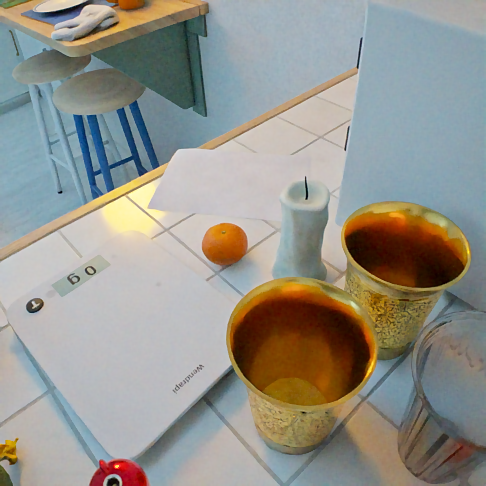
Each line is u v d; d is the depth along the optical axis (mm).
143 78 1243
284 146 639
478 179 324
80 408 343
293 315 315
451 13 294
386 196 406
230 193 563
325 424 282
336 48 908
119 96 1350
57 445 338
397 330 338
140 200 562
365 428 338
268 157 619
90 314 410
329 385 342
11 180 2185
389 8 307
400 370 372
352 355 287
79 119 1509
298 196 384
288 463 322
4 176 2216
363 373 251
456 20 282
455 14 292
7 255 500
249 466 322
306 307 307
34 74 1538
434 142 338
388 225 360
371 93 360
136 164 1808
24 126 2599
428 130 337
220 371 360
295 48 995
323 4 872
